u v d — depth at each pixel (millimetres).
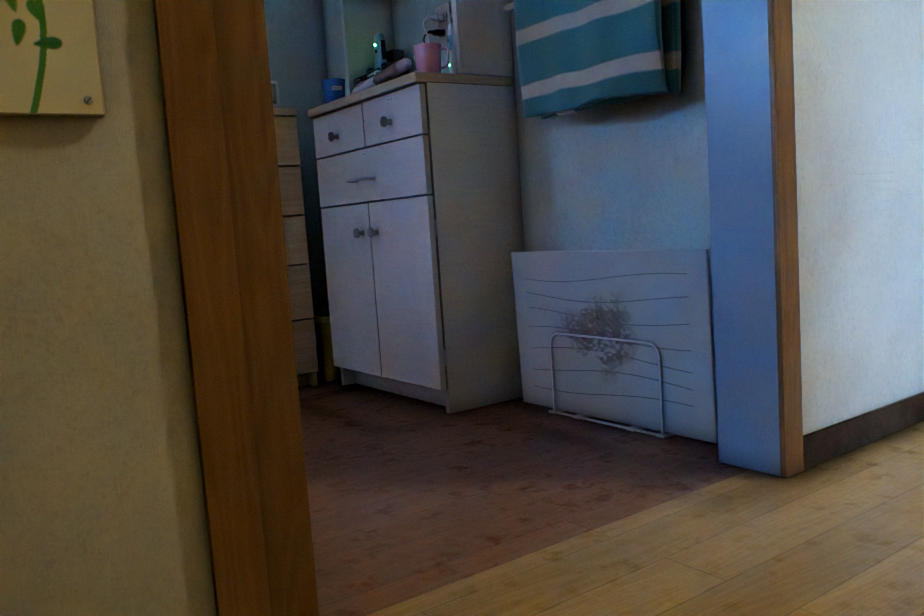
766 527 1283
